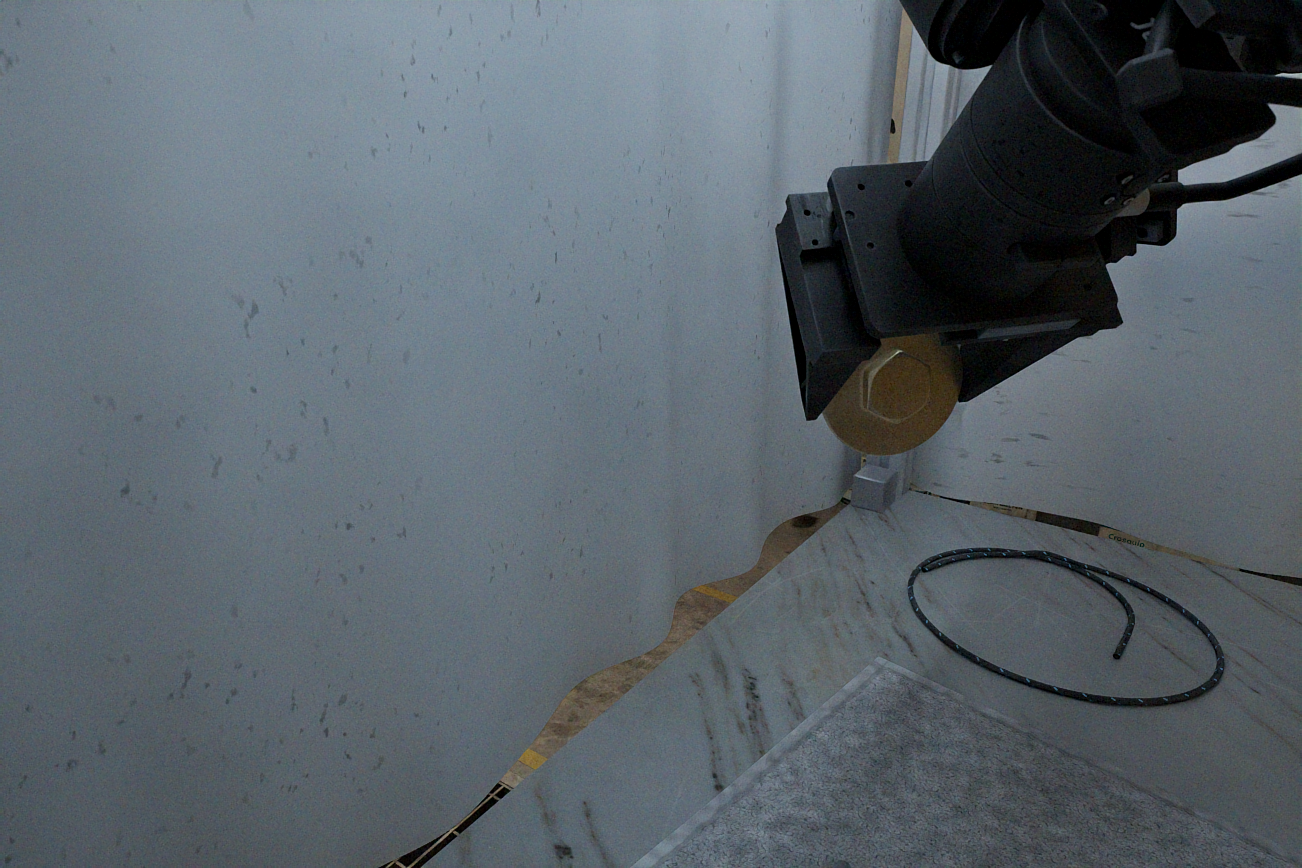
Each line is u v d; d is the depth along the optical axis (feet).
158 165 0.945
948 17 0.856
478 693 1.559
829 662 2.056
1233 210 2.349
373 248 1.188
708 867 1.459
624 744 1.770
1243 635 2.192
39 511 0.942
